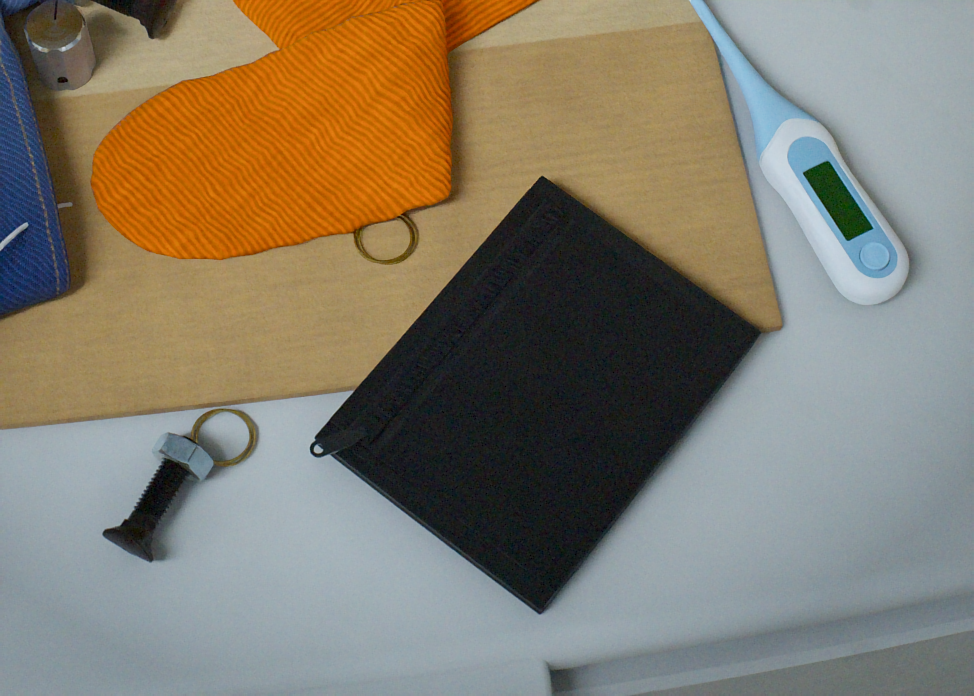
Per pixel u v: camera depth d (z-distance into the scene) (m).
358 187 0.650
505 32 0.690
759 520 0.598
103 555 0.591
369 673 0.574
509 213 0.638
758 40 0.693
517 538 0.585
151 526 0.585
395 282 0.638
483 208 0.653
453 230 0.648
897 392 0.621
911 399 0.620
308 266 0.641
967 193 0.661
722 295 0.636
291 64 0.669
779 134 0.655
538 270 0.629
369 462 0.597
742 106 0.679
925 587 0.588
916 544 0.593
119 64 0.682
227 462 0.606
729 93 0.682
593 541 0.585
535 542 0.584
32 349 0.624
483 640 0.578
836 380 0.624
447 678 0.575
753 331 0.620
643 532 0.597
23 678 0.568
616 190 0.657
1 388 0.616
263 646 0.576
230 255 0.641
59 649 0.574
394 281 0.638
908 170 0.666
